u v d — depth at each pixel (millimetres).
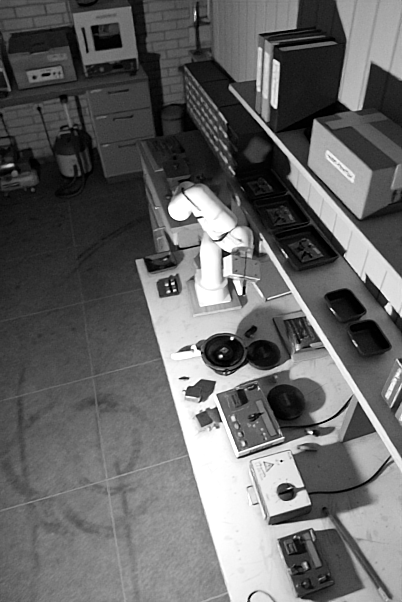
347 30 1178
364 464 1334
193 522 1950
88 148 3926
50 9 3382
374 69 1111
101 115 3411
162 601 1747
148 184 2581
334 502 1262
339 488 1289
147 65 3865
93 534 1930
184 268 1973
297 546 1161
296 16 1415
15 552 1890
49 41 3221
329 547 1182
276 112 1279
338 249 1518
